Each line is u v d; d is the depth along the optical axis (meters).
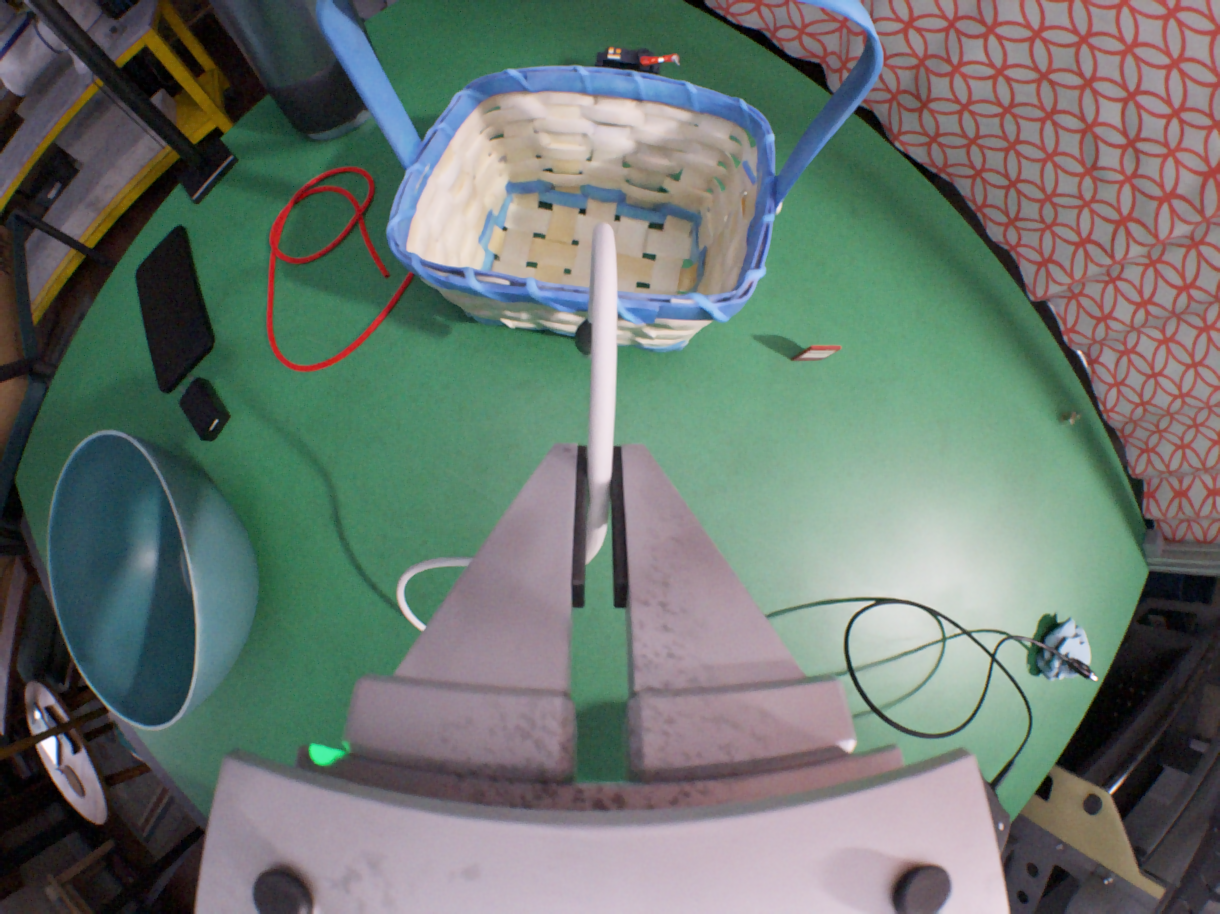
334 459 0.299
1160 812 0.376
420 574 0.297
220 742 0.268
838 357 0.328
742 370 0.322
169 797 0.911
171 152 0.909
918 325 0.336
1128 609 0.337
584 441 0.311
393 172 0.319
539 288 0.192
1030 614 0.324
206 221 0.305
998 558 0.325
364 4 1.103
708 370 0.320
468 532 0.301
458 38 0.335
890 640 0.313
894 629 0.314
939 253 0.345
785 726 0.050
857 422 0.324
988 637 0.319
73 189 0.760
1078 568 0.333
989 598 0.322
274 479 0.294
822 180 0.342
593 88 0.225
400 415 0.304
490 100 0.233
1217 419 0.201
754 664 0.059
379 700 0.051
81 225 0.822
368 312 0.308
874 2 0.241
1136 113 0.131
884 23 0.248
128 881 0.762
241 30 0.166
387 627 0.292
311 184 0.307
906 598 0.316
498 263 0.312
